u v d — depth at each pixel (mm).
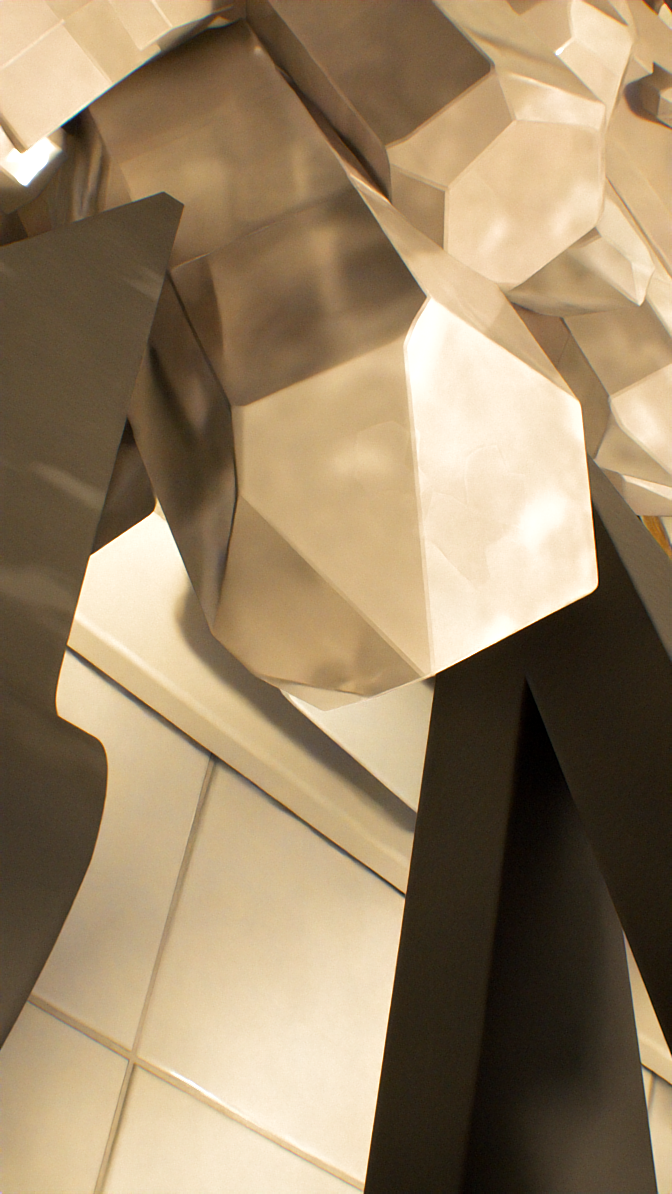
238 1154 650
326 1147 685
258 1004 681
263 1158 659
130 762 668
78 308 89
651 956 92
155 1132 625
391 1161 103
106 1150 608
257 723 671
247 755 669
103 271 95
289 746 680
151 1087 630
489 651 116
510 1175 99
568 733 106
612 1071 106
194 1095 646
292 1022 691
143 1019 639
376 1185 104
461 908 108
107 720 665
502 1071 101
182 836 677
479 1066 100
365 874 748
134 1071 627
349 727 625
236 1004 672
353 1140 697
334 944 722
